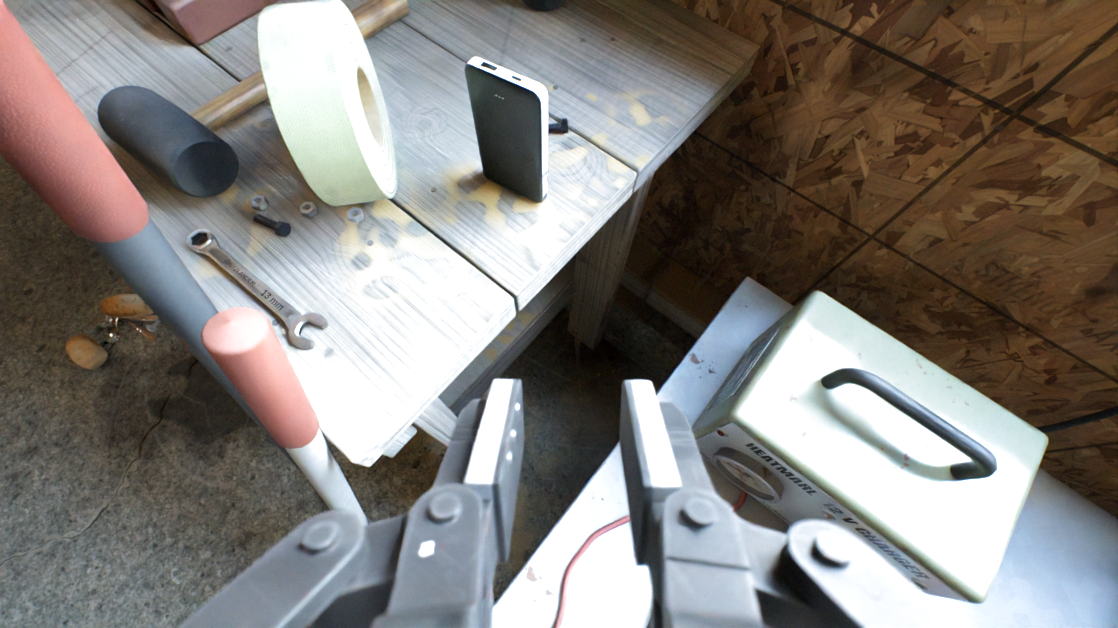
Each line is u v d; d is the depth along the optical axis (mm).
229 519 1034
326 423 353
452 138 469
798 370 417
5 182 1397
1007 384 643
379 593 71
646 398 105
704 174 733
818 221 655
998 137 450
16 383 1152
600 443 1111
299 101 310
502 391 108
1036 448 392
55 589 977
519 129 360
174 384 1156
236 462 1083
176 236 418
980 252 539
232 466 1080
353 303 394
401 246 417
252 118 476
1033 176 454
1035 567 499
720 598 62
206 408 1133
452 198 439
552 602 480
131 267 228
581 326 1129
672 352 1005
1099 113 392
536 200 431
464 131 473
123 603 968
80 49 514
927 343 682
